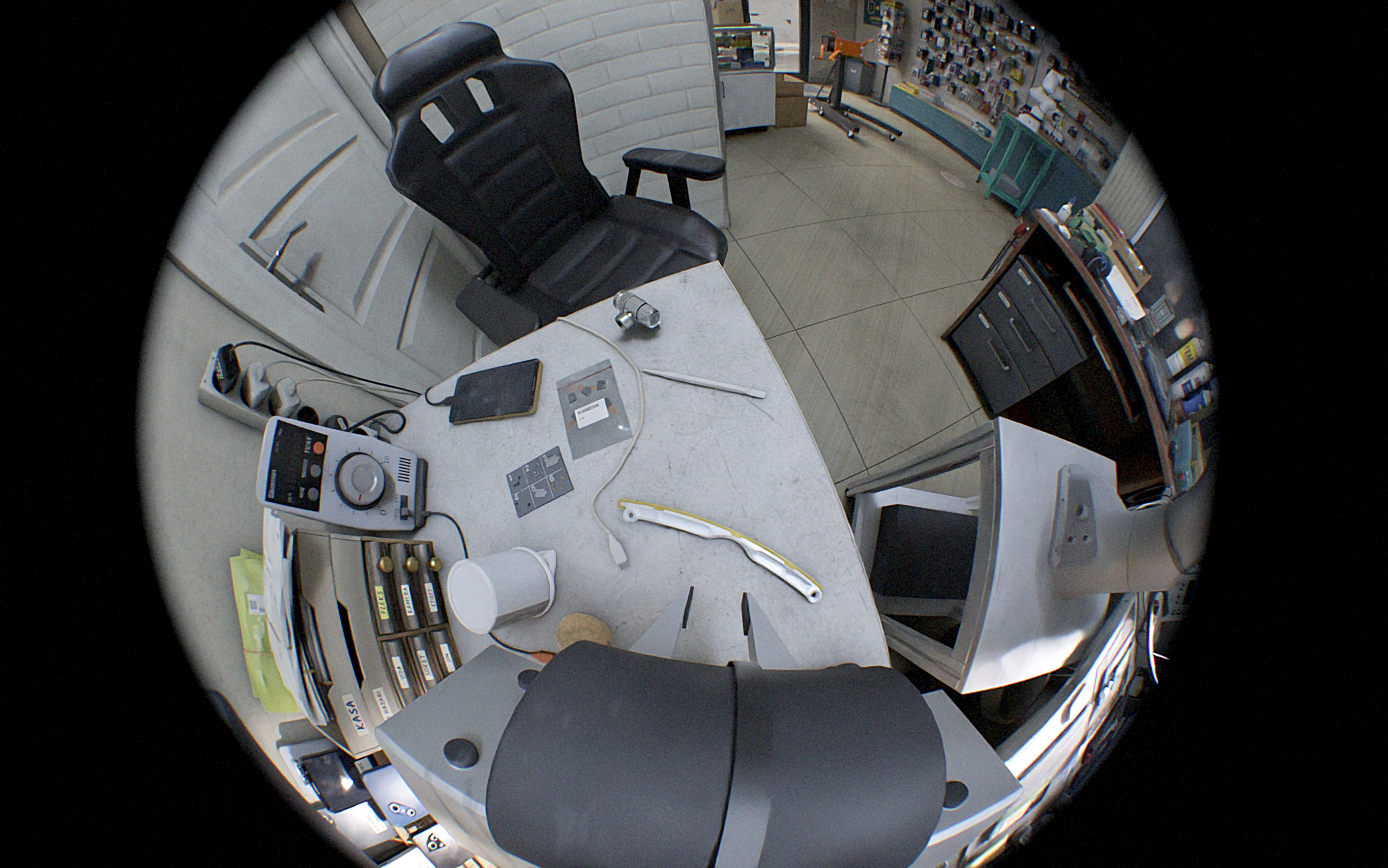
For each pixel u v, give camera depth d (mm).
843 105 1715
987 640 211
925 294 1121
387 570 203
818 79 2288
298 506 162
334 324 315
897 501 770
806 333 1144
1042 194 910
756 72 1238
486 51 261
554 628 260
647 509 280
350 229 371
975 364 893
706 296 351
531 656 253
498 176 538
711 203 1239
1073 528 192
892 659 726
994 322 725
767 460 283
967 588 560
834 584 238
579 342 359
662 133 862
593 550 281
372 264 462
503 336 481
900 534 655
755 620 127
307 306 250
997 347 750
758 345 321
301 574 119
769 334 1165
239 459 119
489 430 342
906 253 1209
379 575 203
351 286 396
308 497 176
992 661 196
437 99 294
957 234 1217
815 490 267
